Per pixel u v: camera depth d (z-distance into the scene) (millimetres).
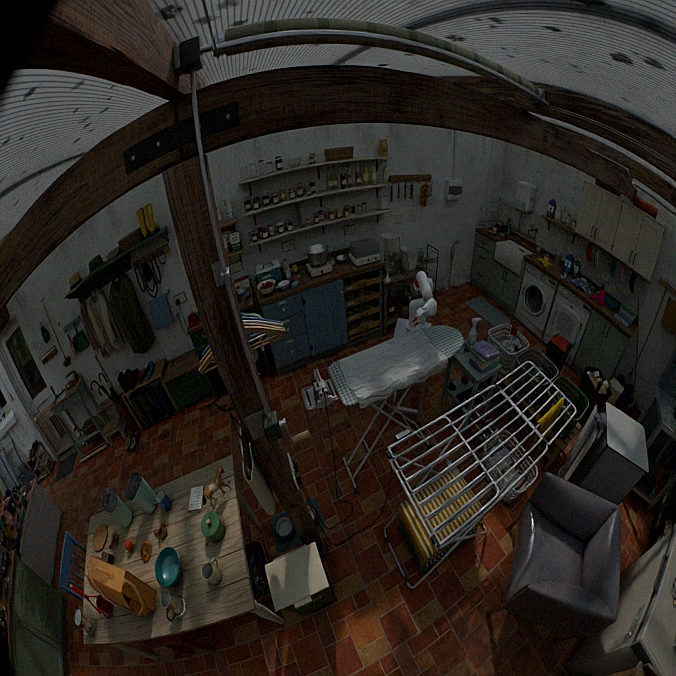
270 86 469
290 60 756
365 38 406
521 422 2525
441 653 1387
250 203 2380
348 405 1636
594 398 2275
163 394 2610
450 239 4098
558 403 1591
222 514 1295
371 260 3078
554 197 3037
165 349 2664
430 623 1534
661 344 2103
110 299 1862
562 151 1034
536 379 2250
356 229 3278
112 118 408
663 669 389
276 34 322
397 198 3310
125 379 2203
